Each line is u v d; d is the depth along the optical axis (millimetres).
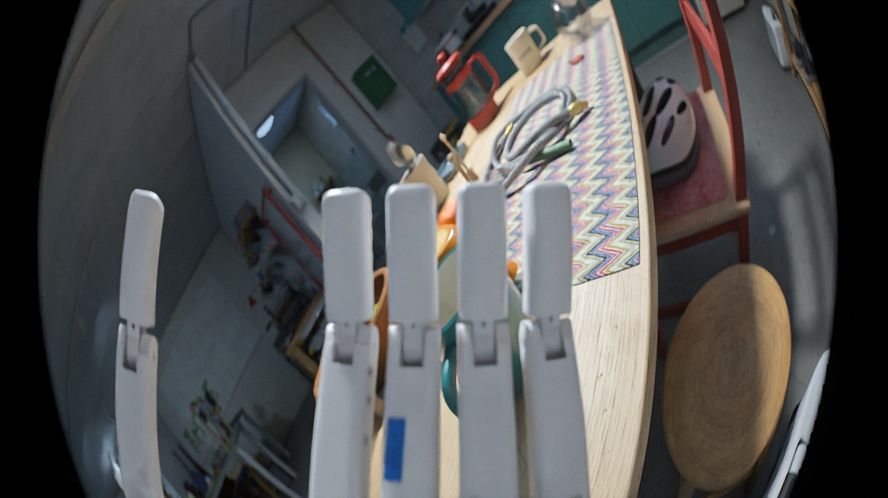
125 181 1083
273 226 2192
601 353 187
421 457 63
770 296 181
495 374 72
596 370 183
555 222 75
